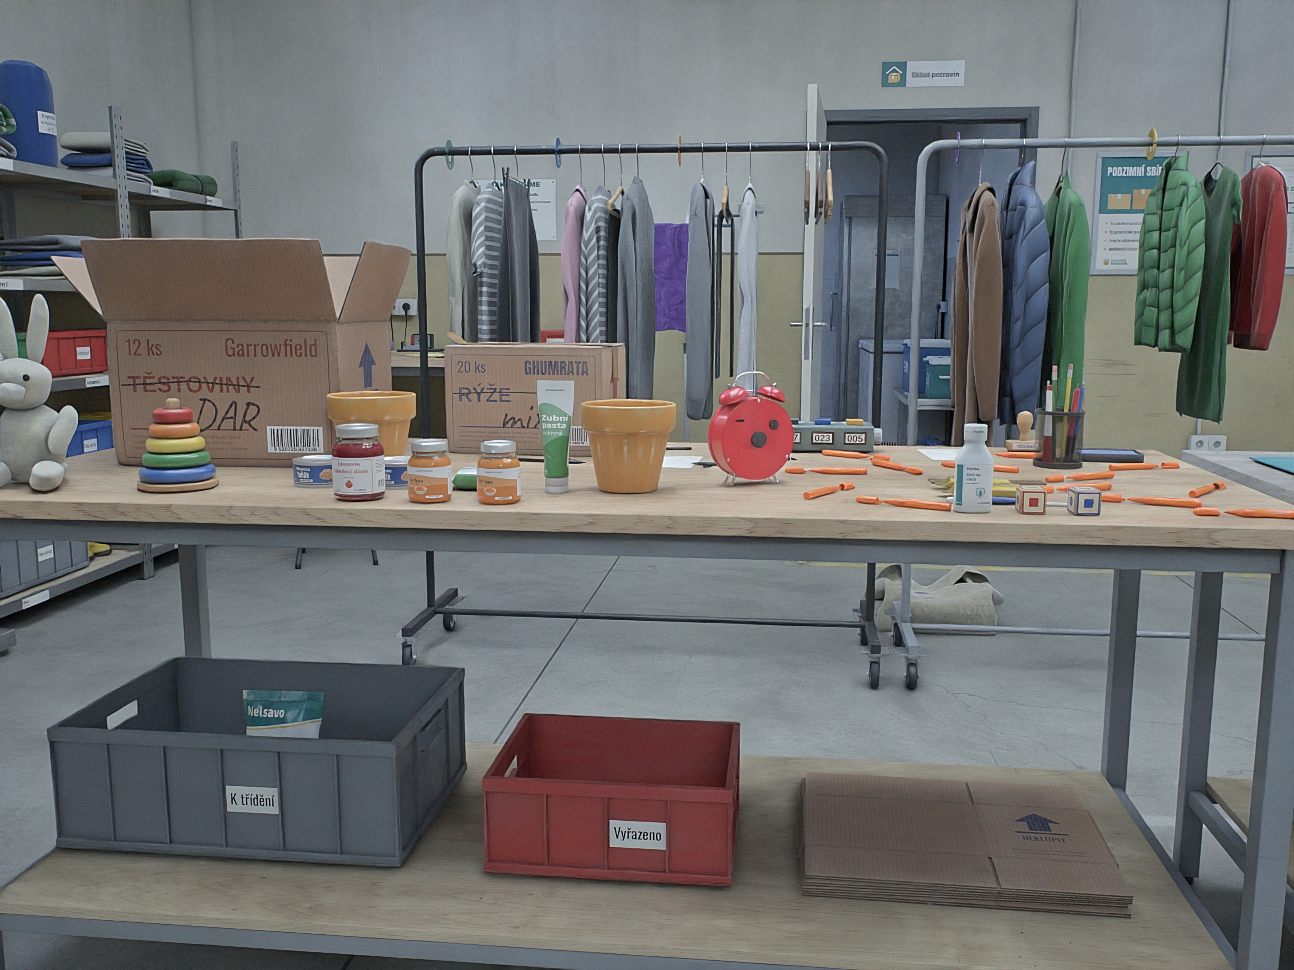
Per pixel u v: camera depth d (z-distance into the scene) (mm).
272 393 1919
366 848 1869
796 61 5679
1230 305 3512
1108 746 2231
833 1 5615
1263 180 3223
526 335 3645
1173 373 5706
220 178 6103
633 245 3310
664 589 4596
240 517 1582
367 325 2053
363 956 2008
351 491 1597
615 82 5793
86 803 1915
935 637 3940
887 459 2027
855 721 3144
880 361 3497
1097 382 5755
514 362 2075
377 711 2241
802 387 4914
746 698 3326
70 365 4339
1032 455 2062
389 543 1603
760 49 5689
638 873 1813
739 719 3158
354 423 1809
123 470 1903
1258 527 1433
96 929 1755
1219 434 5727
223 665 2263
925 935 1679
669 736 2075
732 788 1783
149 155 5618
